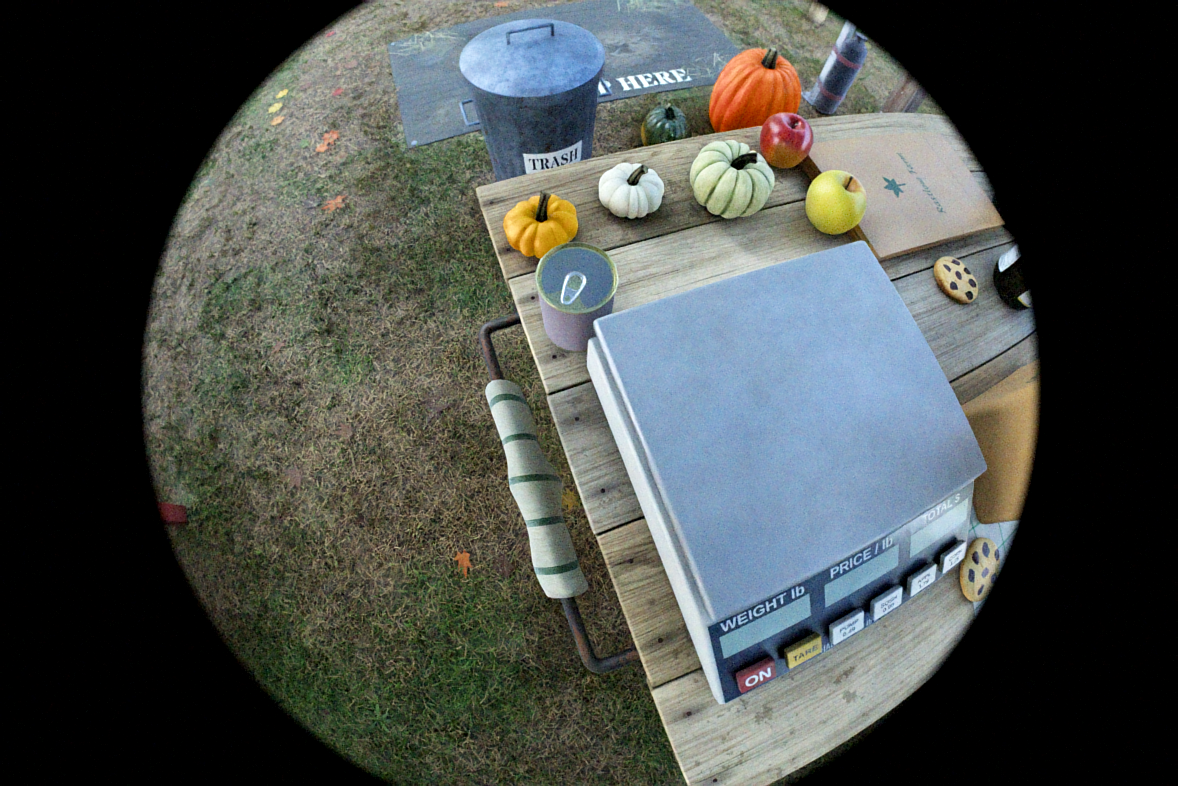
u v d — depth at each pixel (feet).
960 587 1.170
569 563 1.475
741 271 1.514
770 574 0.872
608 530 1.254
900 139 1.744
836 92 4.952
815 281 1.113
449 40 5.647
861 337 1.064
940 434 0.985
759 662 0.960
